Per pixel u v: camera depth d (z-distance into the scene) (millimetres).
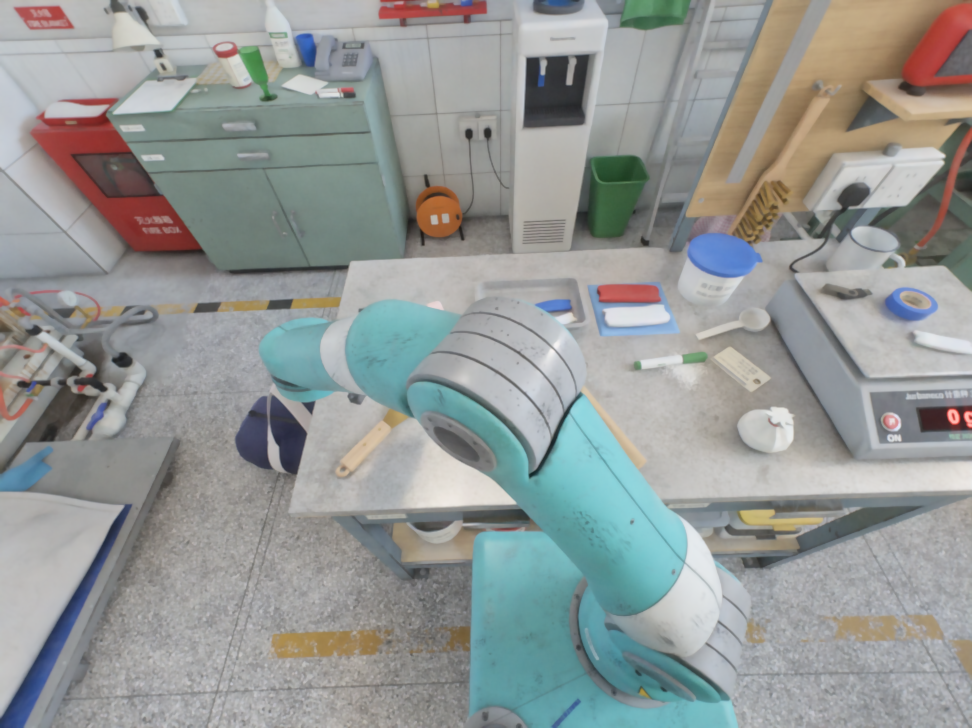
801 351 752
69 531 1277
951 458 660
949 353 651
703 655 318
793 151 752
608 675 442
